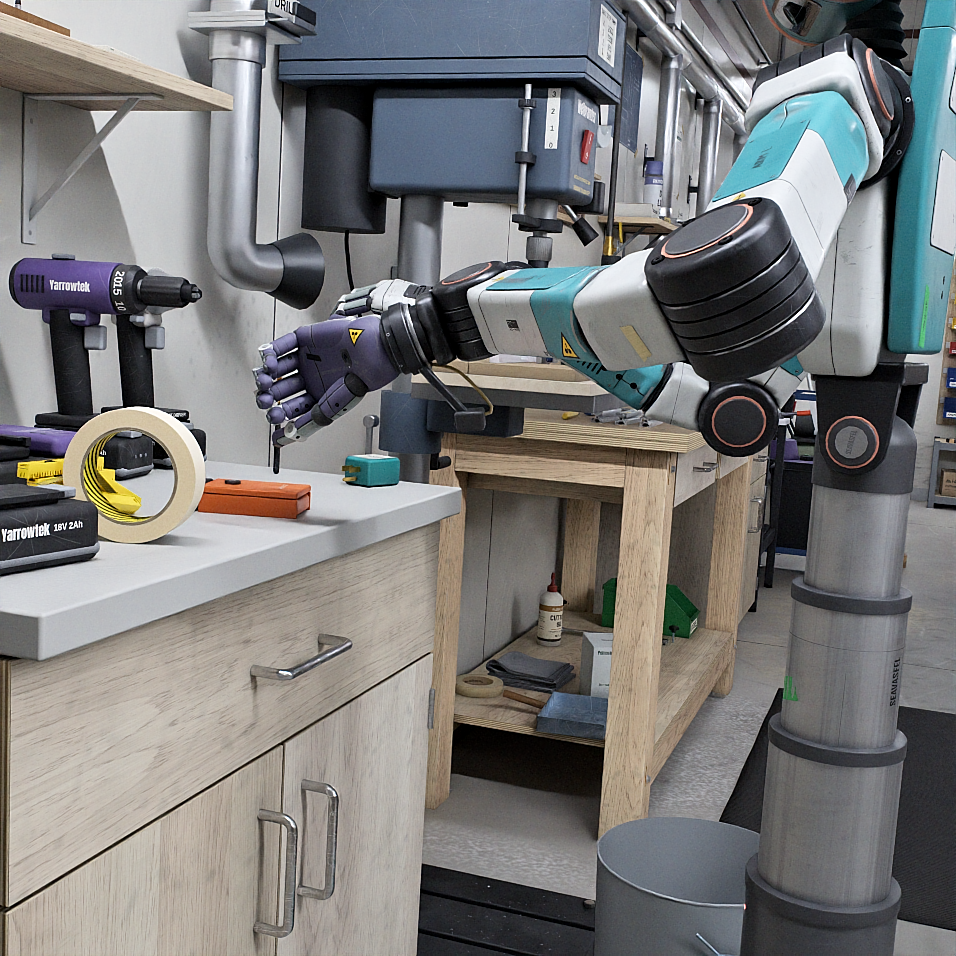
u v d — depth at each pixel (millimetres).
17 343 1550
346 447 2466
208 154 1907
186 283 1386
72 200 1621
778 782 1310
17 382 1557
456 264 2930
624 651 2623
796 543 5695
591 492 2717
